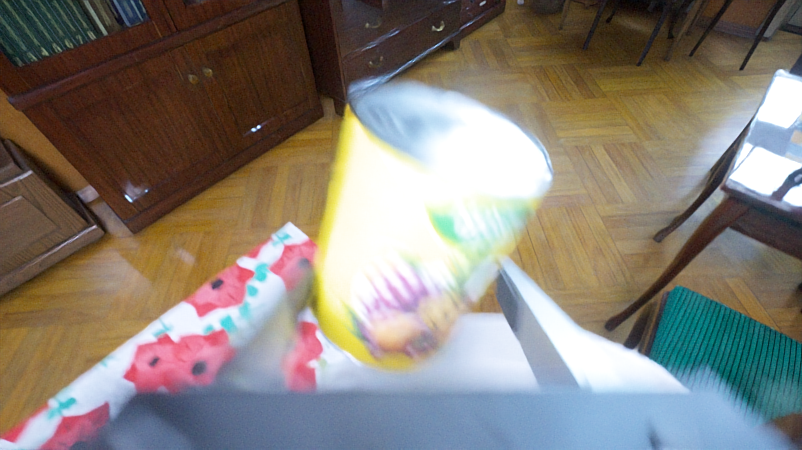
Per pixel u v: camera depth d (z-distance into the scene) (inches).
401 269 5.20
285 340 5.05
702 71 89.59
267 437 2.35
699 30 102.61
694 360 29.02
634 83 87.37
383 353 6.26
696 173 68.22
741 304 51.95
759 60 91.81
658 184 66.82
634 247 58.52
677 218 54.42
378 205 4.88
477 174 4.59
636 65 92.14
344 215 5.48
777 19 93.80
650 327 34.71
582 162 71.10
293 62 70.70
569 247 58.95
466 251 5.01
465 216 4.62
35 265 56.83
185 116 60.36
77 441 2.35
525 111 81.95
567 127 77.93
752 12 96.40
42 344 51.81
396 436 2.34
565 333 4.45
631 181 67.52
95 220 63.19
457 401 2.59
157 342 19.73
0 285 54.66
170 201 65.47
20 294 57.01
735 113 78.93
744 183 29.34
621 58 94.68
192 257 60.26
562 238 60.09
